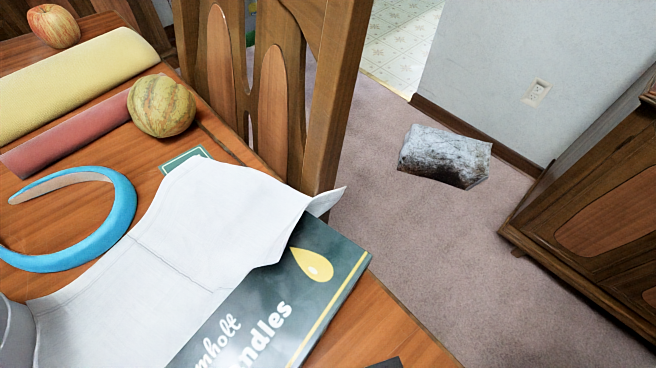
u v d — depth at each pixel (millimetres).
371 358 321
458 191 1336
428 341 331
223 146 452
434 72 1458
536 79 1147
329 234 342
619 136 684
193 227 366
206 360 268
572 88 1084
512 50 1155
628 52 925
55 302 321
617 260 840
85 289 348
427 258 1154
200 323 300
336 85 317
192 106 464
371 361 319
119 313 332
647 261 778
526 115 1256
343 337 331
